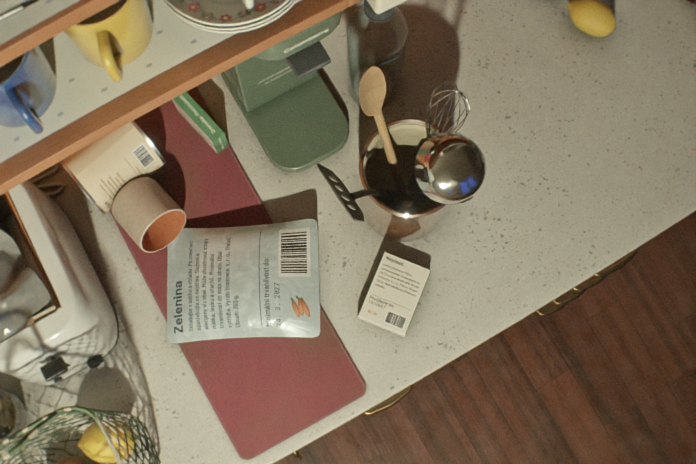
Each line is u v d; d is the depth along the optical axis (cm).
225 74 135.4
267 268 125.7
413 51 139.6
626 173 135.0
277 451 125.4
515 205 133.8
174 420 126.4
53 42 80.7
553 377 212.8
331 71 138.8
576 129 136.6
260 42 80.6
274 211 133.6
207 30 78.9
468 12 141.3
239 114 137.2
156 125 136.4
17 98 70.4
